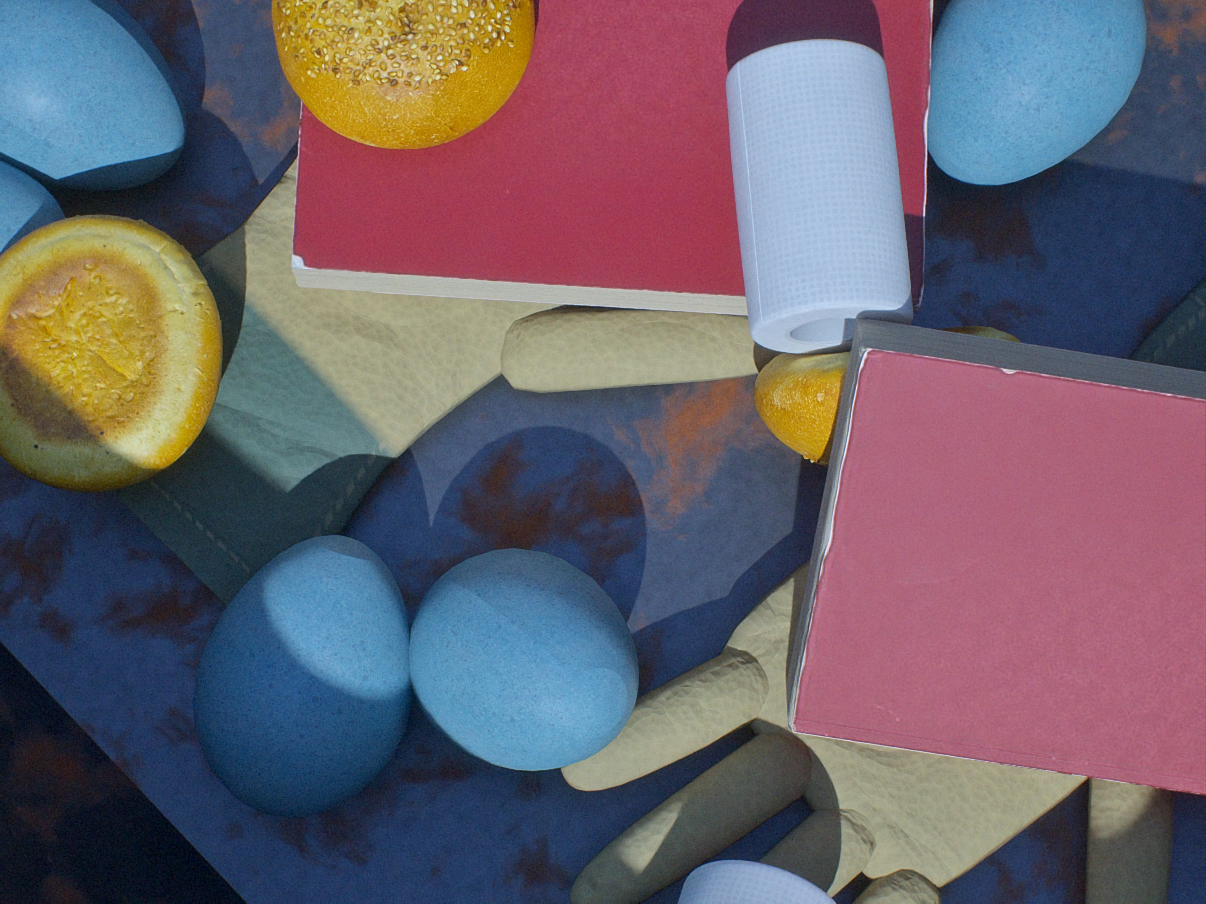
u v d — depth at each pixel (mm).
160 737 665
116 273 630
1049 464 593
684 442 684
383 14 620
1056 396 587
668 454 683
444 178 650
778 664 648
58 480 631
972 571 604
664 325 671
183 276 632
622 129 655
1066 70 651
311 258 646
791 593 656
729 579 675
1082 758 620
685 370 673
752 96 619
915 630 610
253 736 612
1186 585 602
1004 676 613
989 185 681
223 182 701
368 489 671
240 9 713
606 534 678
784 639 650
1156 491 594
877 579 606
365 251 647
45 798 632
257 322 668
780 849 639
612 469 682
